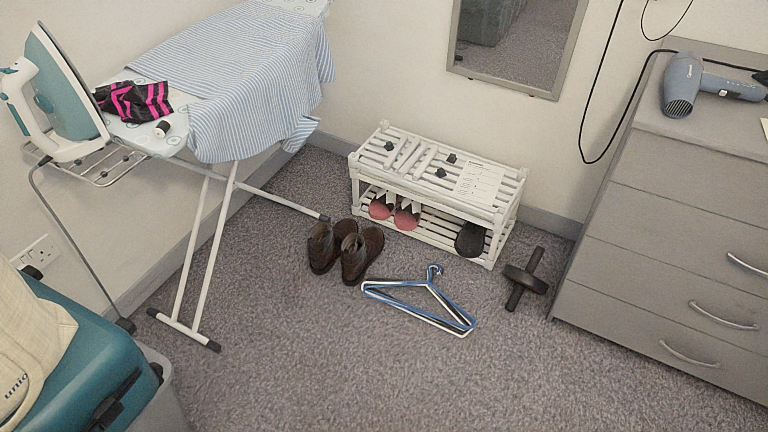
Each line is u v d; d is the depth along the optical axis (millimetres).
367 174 1993
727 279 1334
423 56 1874
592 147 1782
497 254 1988
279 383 1667
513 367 1706
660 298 1480
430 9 1742
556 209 2034
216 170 1995
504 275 1892
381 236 2038
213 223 2072
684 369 1620
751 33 1356
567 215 2027
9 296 886
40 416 964
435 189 1862
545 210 2061
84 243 1575
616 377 1685
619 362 1721
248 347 1754
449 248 2008
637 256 1423
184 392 1648
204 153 1268
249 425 1577
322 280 1942
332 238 1902
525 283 1766
